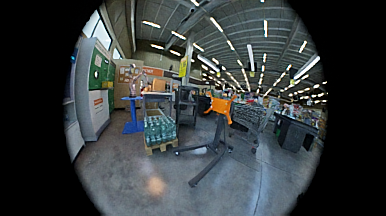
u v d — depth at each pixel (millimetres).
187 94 3842
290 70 919
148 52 5315
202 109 3341
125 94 2165
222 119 943
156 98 1374
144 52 5028
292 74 878
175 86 5712
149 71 6006
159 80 1303
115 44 1182
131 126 1335
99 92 571
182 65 1004
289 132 757
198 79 11114
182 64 1004
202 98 2928
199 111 3501
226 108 799
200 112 3451
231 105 943
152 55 5730
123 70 1834
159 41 5662
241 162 879
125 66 1849
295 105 2049
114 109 1854
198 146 1084
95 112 460
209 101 2927
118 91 1888
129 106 2188
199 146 1093
